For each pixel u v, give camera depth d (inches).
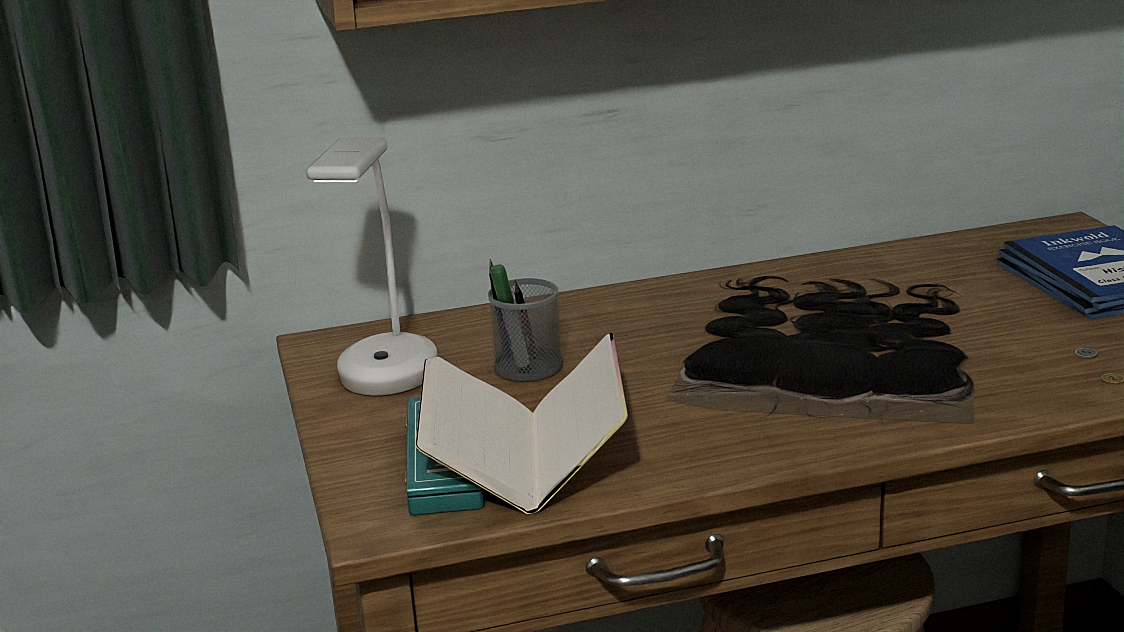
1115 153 86.15
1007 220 85.89
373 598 58.09
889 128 81.82
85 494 77.44
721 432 63.88
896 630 69.87
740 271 80.73
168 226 72.04
